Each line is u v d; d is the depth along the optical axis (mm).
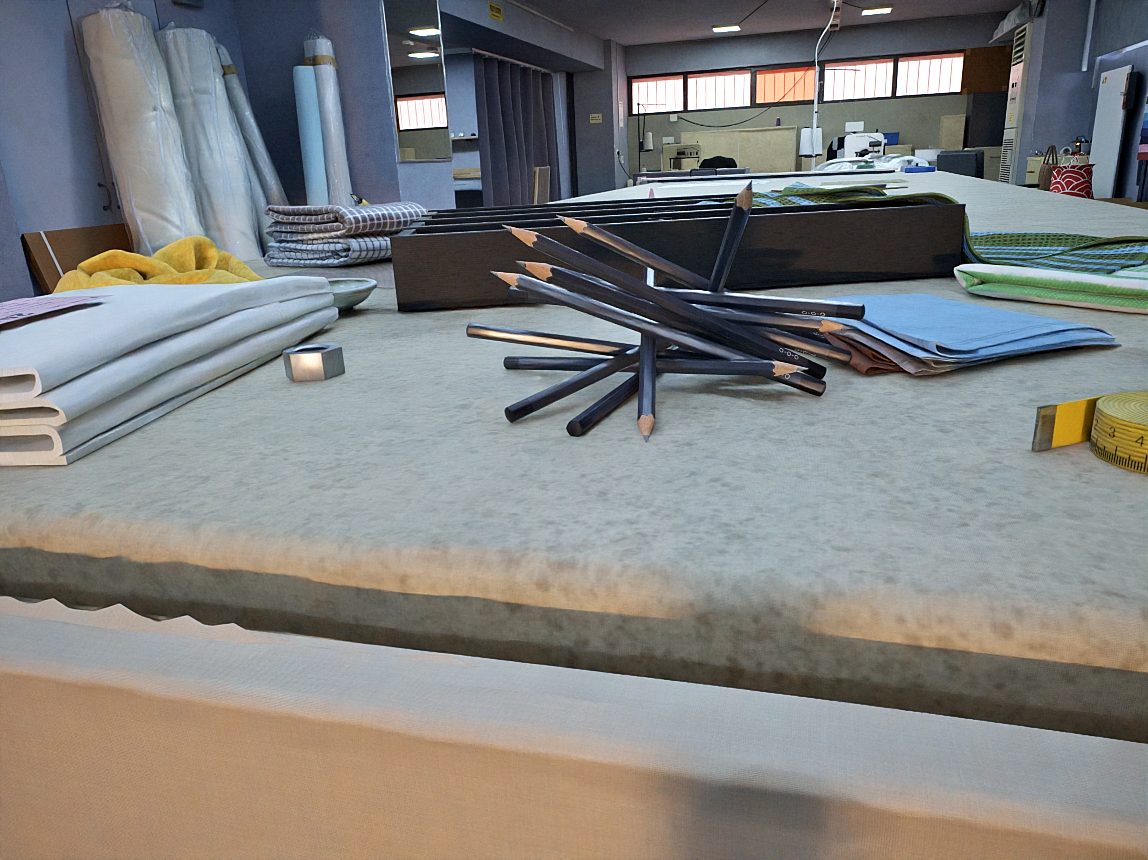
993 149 8856
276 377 478
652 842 180
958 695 212
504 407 394
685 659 232
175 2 3911
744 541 245
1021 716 209
